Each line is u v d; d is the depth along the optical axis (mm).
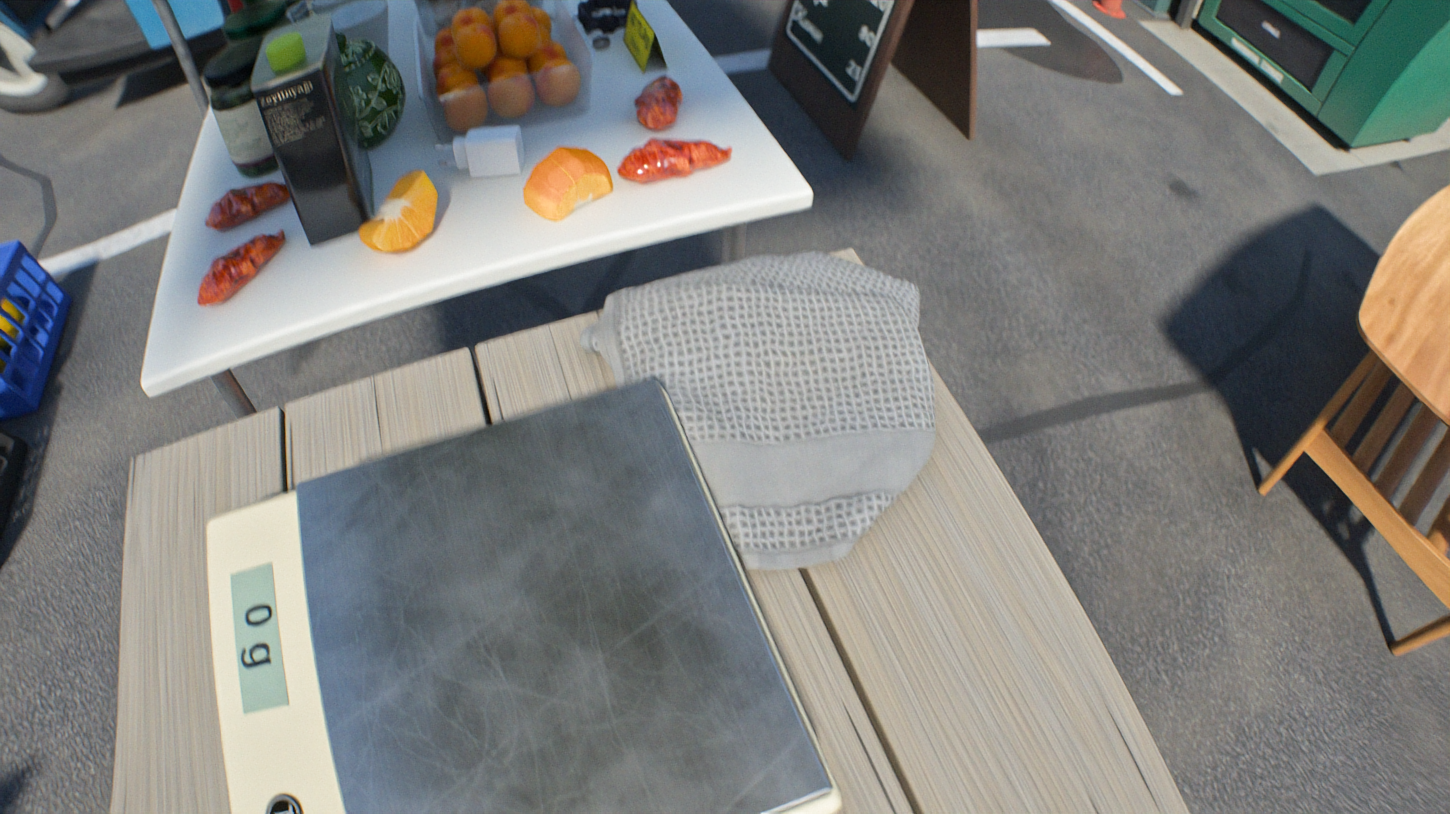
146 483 467
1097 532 1290
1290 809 963
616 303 534
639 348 512
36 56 1831
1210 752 1037
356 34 713
